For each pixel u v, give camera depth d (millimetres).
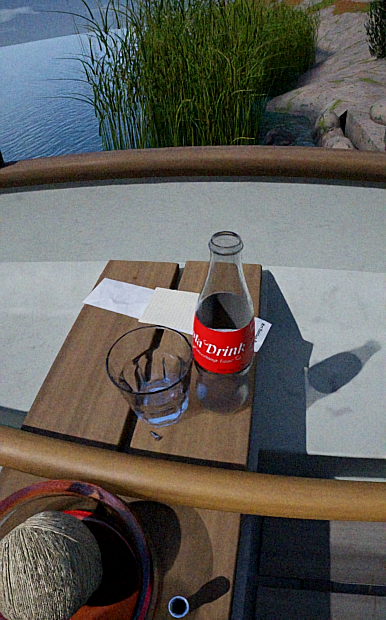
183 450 363
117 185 587
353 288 586
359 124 3163
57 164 558
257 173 528
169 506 321
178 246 628
